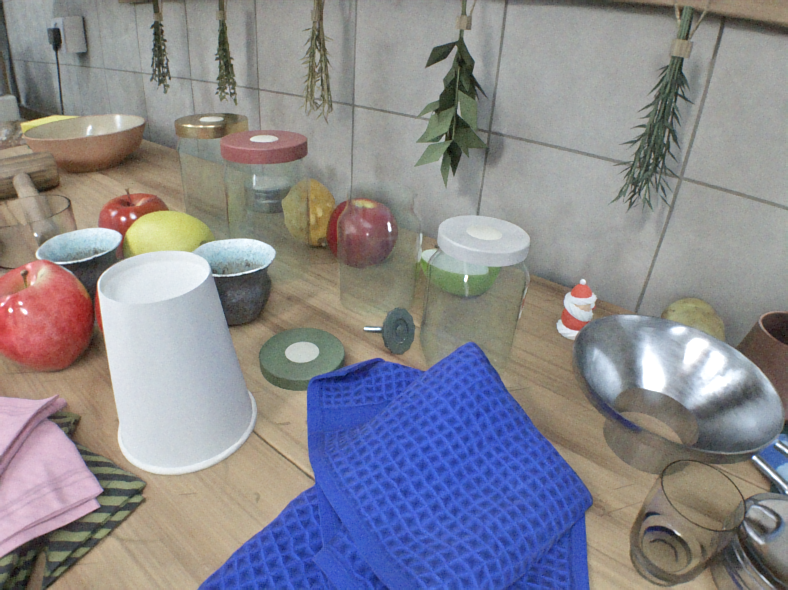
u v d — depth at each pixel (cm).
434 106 44.1
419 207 60.0
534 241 51.9
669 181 41.0
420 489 23.9
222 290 37.0
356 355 37.8
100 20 94.7
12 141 97.7
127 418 25.5
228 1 67.6
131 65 92.3
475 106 42.3
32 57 130.7
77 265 36.5
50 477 23.0
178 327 23.6
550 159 47.4
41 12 115.4
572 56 42.2
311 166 69.5
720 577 21.1
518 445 26.3
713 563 22.0
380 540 21.4
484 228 33.6
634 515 25.9
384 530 21.9
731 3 31.2
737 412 28.1
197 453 26.7
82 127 83.7
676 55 31.1
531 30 43.5
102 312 23.4
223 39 61.1
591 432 31.7
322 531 22.7
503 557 20.5
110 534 22.6
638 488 27.6
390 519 22.4
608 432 30.8
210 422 26.6
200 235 42.0
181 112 86.2
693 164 39.2
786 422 30.0
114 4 88.7
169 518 24.0
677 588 21.9
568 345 40.7
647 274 45.4
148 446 25.8
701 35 35.0
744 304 40.4
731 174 37.5
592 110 43.0
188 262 27.7
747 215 37.8
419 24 50.5
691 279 42.8
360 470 24.9
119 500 24.0
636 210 43.9
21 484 22.1
